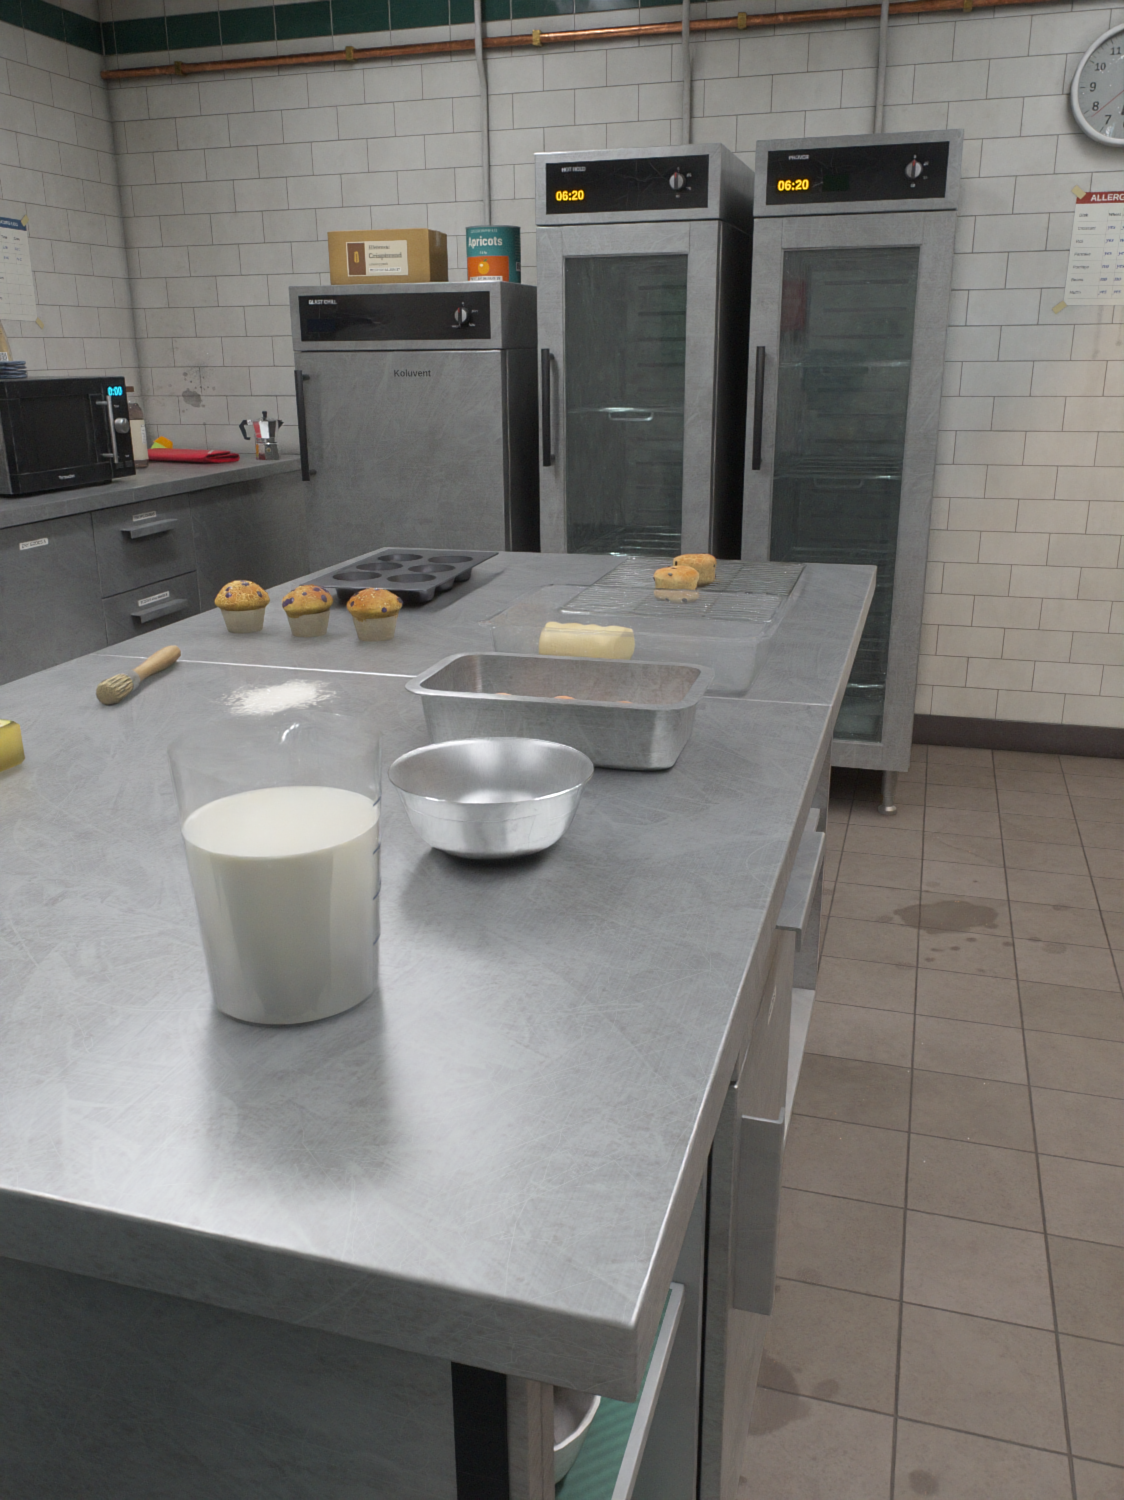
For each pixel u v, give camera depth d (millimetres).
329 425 3475
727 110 3647
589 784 1042
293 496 4255
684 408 3200
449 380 3334
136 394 4463
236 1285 521
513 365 3367
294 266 4178
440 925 790
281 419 4364
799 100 3584
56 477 3237
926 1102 2137
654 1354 966
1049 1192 1907
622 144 3759
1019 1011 2425
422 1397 543
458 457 3393
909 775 3757
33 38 3828
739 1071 991
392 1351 540
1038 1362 1590
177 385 4441
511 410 3382
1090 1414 1512
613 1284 486
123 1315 584
